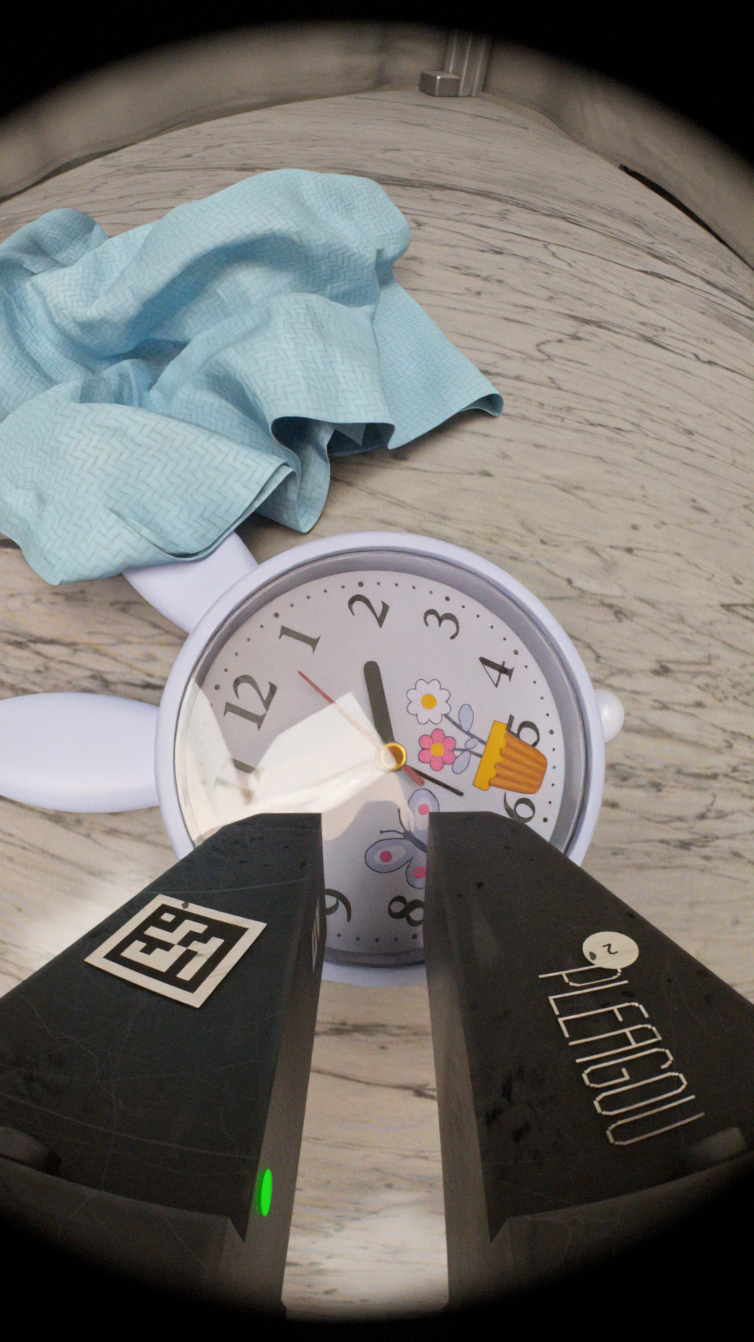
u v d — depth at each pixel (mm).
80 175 273
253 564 152
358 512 196
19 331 166
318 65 284
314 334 158
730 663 188
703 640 189
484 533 196
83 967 55
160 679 178
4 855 160
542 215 263
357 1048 150
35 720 135
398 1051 150
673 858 168
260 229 150
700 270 264
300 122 296
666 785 175
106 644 180
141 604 184
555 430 210
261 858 80
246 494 152
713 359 235
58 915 157
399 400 199
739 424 222
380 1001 155
